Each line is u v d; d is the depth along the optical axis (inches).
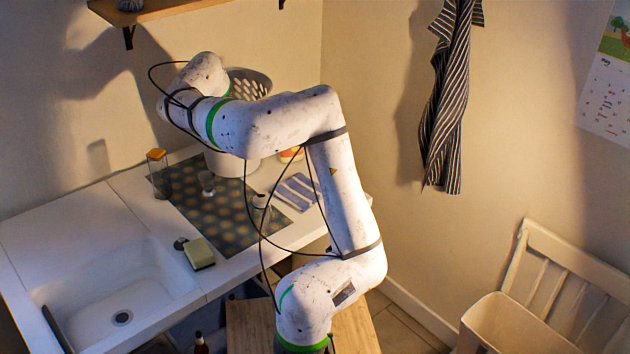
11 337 71.81
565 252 61.80
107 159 69.06
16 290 53.52
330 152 47.41
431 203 80.62
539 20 56.44
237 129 42.44
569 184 61.36
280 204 66.00
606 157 56.63
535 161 63.70
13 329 71.43
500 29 60.42
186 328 85.68
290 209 65.29
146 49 65.39
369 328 54.71
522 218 68.52
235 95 72.08
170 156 73.57
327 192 48.92
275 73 82.11
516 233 70.24
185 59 69.92
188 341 87.44
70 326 55.82
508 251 72.52
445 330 89.13
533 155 63.60
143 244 60.75
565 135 59.36
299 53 83.54
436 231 82.21
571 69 55.85
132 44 63.69
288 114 44.08
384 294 99.08
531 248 69.27
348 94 85.56
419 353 89.15
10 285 54.01
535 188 65.20
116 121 67.32
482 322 67.31
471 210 74.87
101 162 68.66
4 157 59.63
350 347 52.77
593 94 54.85
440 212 79.87
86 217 62.86
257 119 42.69
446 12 58.64
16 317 50.82
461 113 65.32
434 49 68.80
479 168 70.80
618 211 57.93
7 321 70.17
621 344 64.16
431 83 71.44
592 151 57.60
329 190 48.68
